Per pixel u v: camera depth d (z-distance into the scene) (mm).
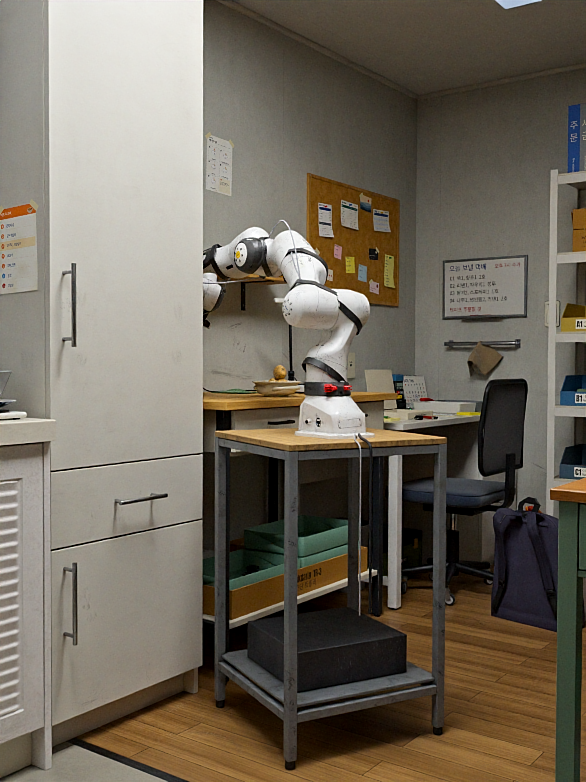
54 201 2125
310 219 3901
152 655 2422
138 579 2374
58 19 2122
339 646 2247
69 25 2149
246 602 2767
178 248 2469
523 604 3290
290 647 2096
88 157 2205
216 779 2062
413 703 2525
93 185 2220
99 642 2269
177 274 2468
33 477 2057
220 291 2898
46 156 2116
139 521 2372
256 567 3087
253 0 3440
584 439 4197
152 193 2384
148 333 2384
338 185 4078
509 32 3763
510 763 2150
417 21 3645
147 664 2408
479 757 2182
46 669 2099
